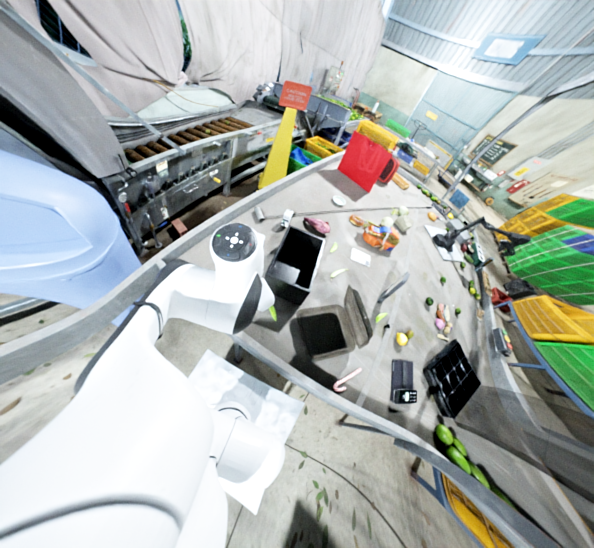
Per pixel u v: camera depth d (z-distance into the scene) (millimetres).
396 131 3872
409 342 933
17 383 903
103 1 1438
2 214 513
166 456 93
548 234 3193
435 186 4712
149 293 244
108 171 859
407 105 6260
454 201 2028
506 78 5005
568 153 5264
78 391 131
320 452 1062
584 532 691
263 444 307
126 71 1585
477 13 4797
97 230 633
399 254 1294
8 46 617
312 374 738
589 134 5061
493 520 611
